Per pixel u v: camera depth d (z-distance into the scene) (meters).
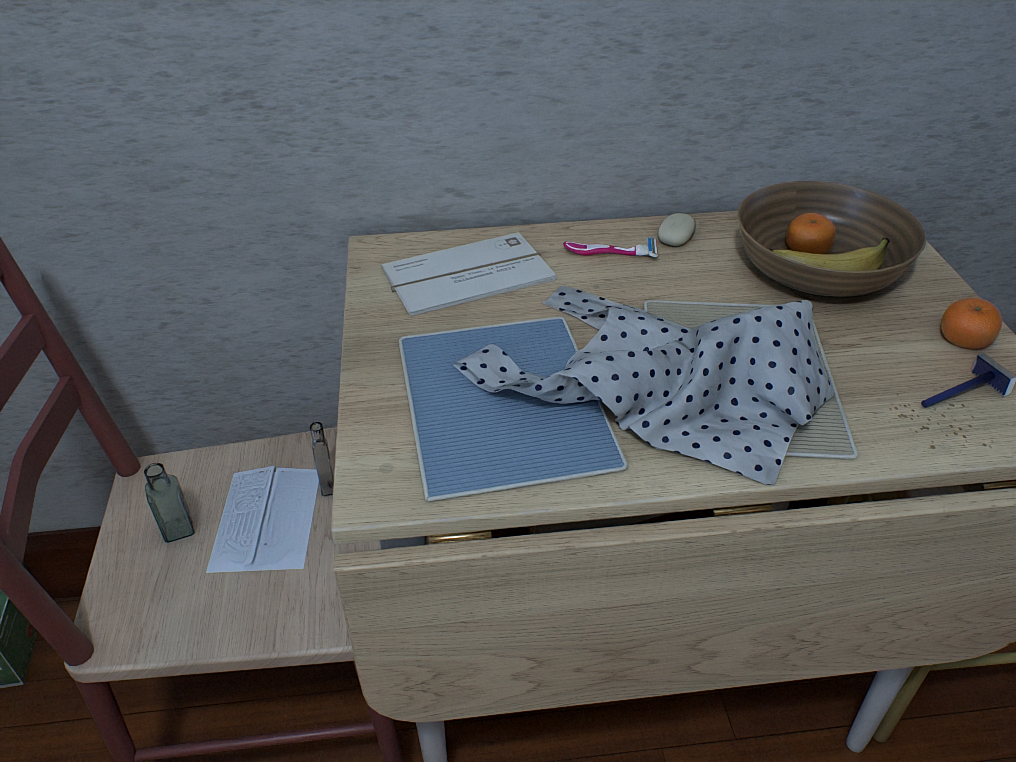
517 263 1.121
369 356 0.982
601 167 1.182
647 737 1.393
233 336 1.293
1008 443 0.865
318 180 1.145
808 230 1.098
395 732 1.209
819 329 1.015
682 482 0.827
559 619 0.874
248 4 0.993
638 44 1.077
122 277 1.206
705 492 0.817
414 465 0.847
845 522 0.824
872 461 0.847
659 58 1.092
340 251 1.220
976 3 1.093
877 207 1.126
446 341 0.997
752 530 0.816
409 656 0.886
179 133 1.082
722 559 0.840
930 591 0.922
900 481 0.834
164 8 0.985
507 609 0.852
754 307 1.046
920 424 0.887
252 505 1.178
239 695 1.455
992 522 0.852
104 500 1.486
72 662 0.996
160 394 1.349
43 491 1.455
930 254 1.141
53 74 1.018
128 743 1.141
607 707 1.433
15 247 1.157
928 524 0.842
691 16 1.062
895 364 0.963
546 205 1.210
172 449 1.427
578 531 0.814
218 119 1.076
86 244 1.166
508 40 1.055
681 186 1.216
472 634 0.873
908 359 0.970
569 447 0.861
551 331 1.011
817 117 1.171
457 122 1.115
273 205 1.161
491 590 0.828
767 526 0.817
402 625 0.849
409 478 0.834
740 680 0.999
